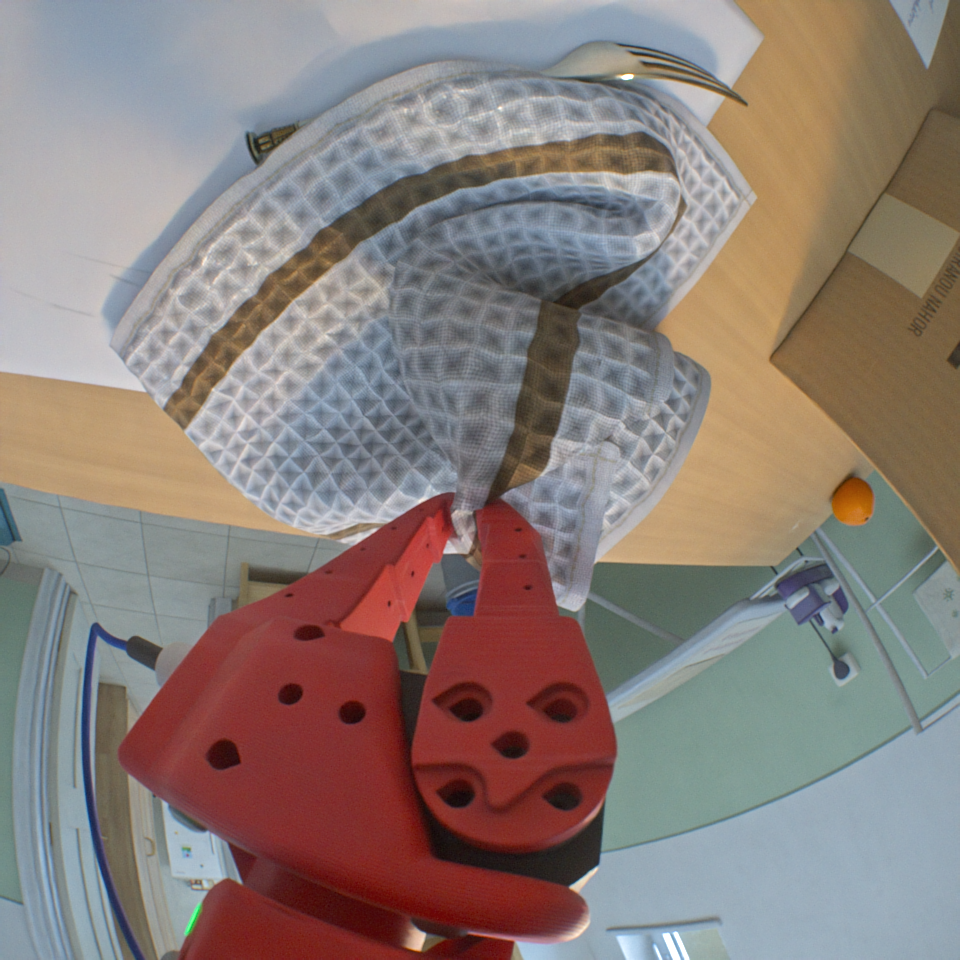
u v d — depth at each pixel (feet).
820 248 0.551
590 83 0.278
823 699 2.737
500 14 0.250
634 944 3.314
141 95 0.192
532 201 0.374
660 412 0.421
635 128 0.285
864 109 0.355
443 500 0.367
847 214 0.508
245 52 0.210
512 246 0.410
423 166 0.331
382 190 0.348
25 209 0.194
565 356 0.357
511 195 0.377
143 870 4.015
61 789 2.382
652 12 0.261
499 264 0.430
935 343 0.434
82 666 4.125
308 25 0.213
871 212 0.505
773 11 0.249
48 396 0.340
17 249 0.215
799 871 2.232
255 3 0.176
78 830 2.459
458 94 0.270
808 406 0.884
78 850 2.244
